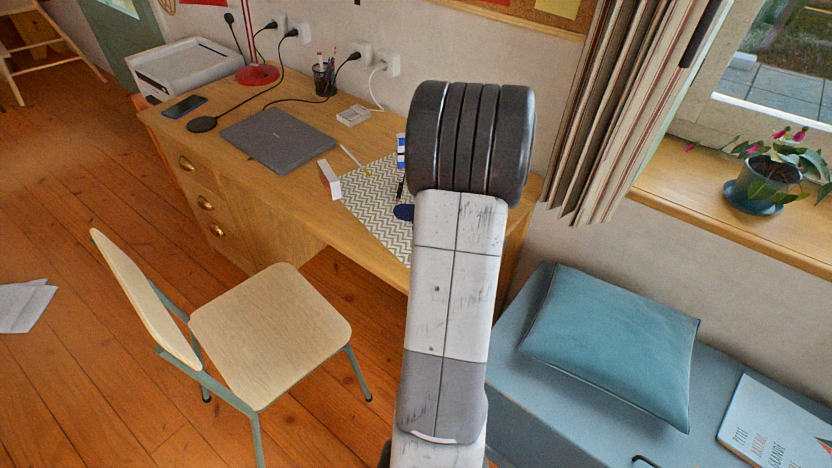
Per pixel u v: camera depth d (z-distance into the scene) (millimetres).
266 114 1414
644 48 742
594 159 986
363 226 1079
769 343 1133
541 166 1269
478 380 363
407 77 1401
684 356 1013
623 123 849
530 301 1227
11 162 2439
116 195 2253
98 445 1382
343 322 1205
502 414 1146
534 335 1062
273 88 1591
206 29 2023
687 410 942
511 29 1087
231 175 1219
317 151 1276
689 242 1113
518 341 1134
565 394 1033
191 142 1330
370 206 1131
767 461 918
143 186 2310
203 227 1829
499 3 1055
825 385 1102
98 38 2829
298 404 1488
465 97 313
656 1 729
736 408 998
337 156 1292
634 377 961
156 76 1707
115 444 1385
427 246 343
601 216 1059
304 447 1389
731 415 987
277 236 1709
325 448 1388
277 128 1354
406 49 1337
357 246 1030
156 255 1962
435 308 354
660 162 1199
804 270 957
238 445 1390
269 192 1167
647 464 926
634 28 741
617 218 1207
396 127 1415
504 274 1516
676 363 988
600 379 984
